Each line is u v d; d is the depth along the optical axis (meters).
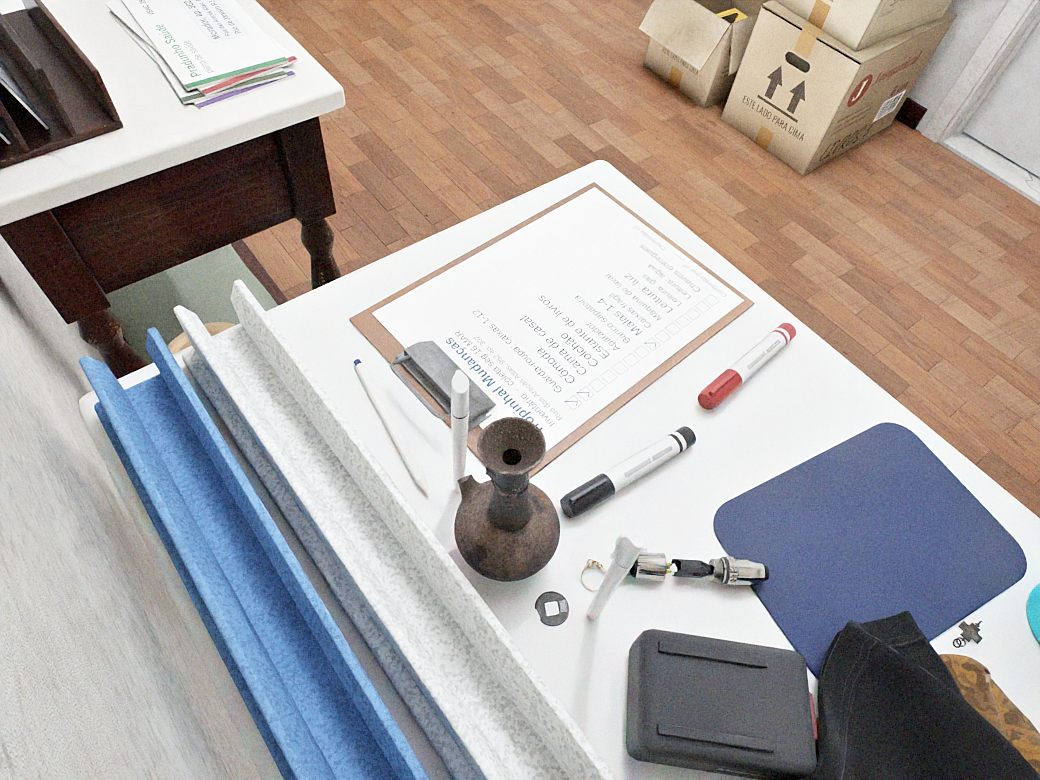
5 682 0.236
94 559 0.440
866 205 1.941
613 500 0.545
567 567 0.511
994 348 1.669
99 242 0.719
